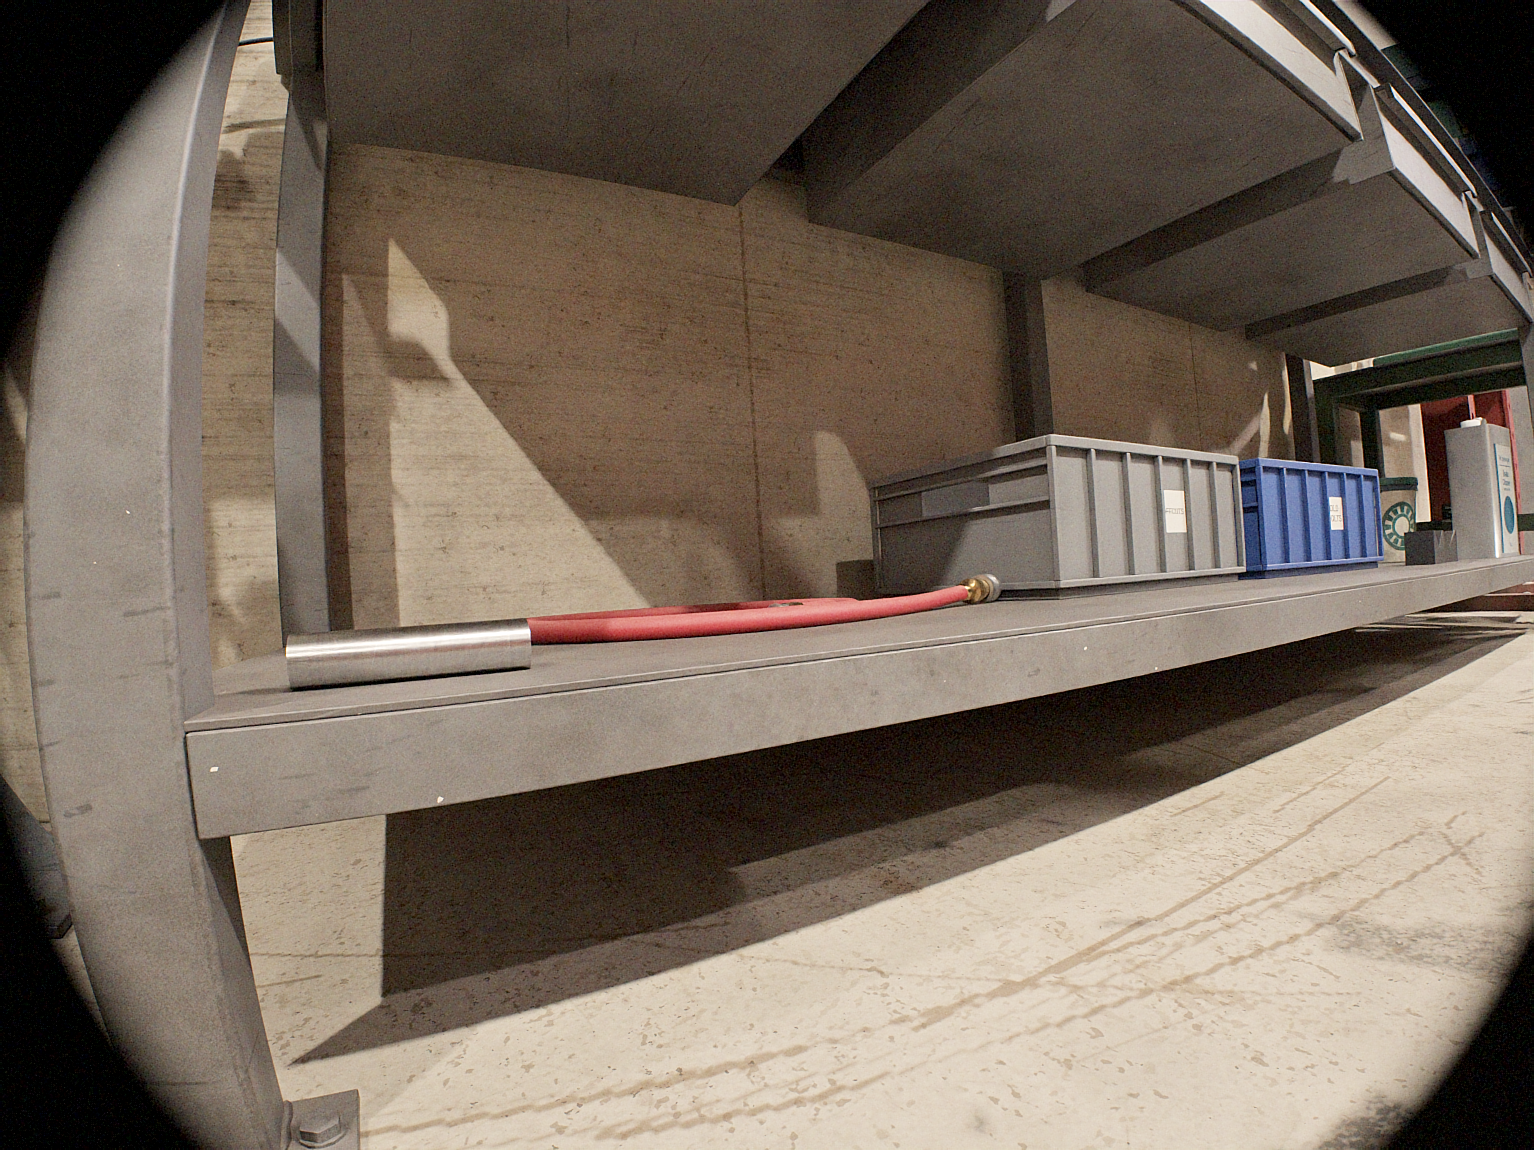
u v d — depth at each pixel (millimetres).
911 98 743
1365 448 2097
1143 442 1550
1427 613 2003
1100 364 1483
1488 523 1297
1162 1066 270
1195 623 477
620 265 974
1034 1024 312
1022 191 880
